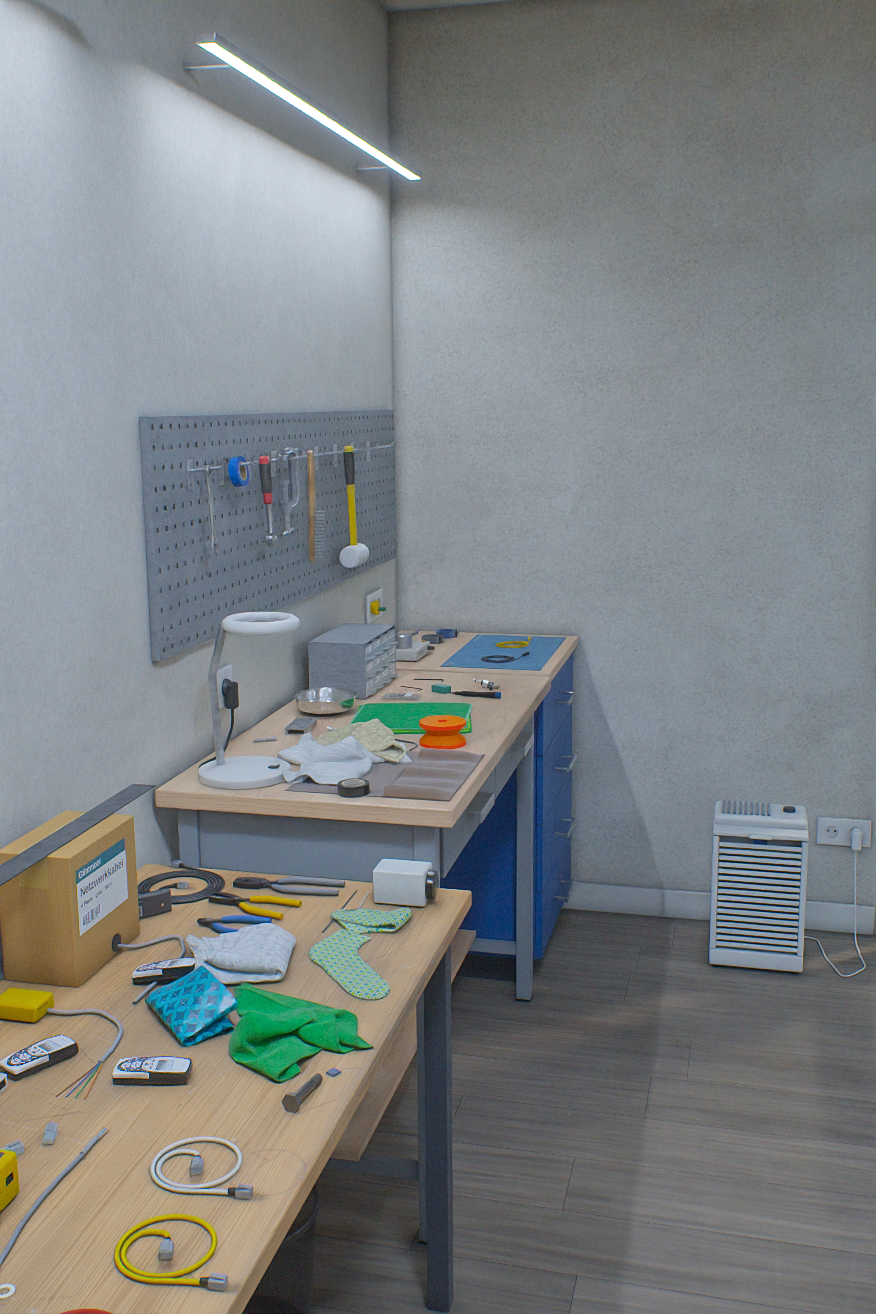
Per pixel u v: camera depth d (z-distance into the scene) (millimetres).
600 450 3862
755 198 3627
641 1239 2508
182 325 2506
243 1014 1762
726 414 3753
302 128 3116
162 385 2431
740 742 3920
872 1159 2764
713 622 3874
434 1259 2297
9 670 1961
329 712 2960
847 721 3830
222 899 2175
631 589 3916
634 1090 3049
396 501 4047
